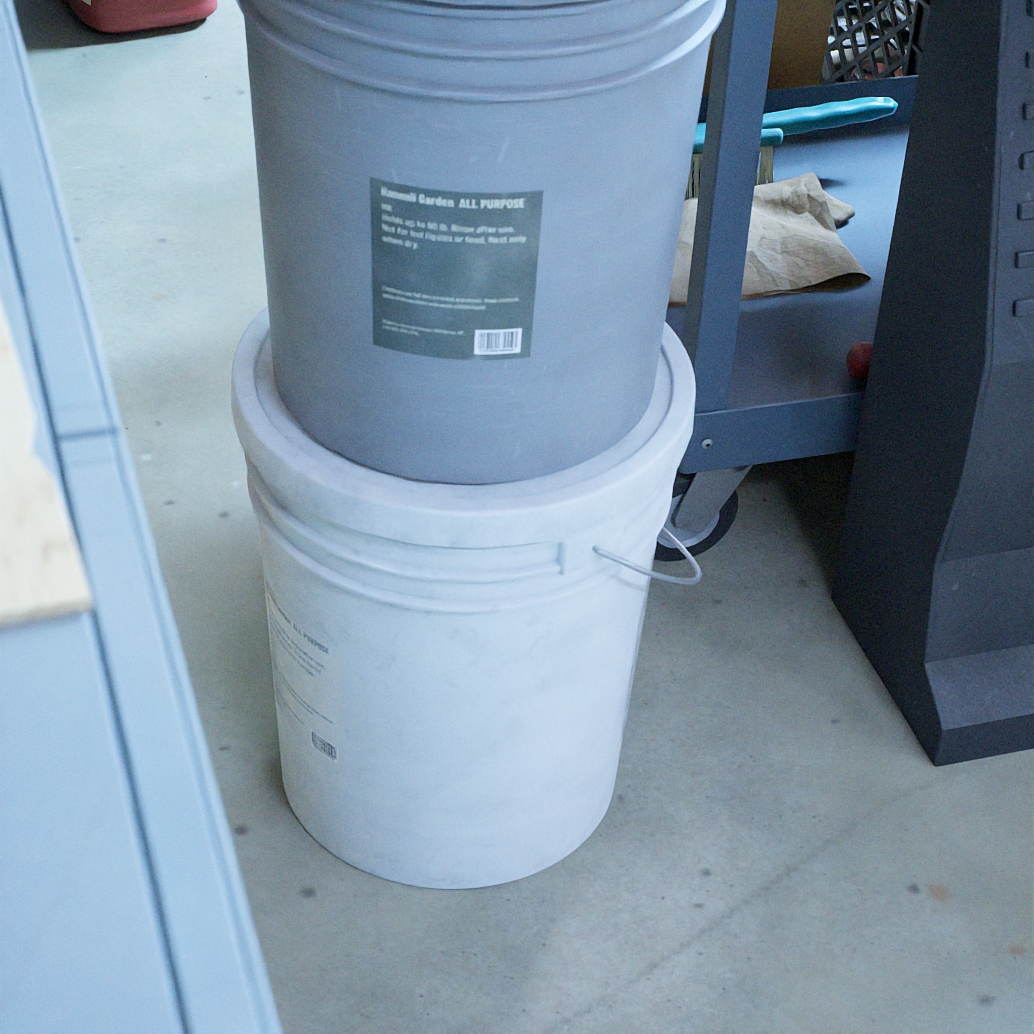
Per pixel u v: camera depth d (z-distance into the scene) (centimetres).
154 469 211.0
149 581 61.0
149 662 58.4
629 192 140.0
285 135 139.7
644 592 166.7
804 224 221.6
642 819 179.9
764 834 179.3
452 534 149.1
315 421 152.1
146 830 54.0
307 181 140.0
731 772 184.4
